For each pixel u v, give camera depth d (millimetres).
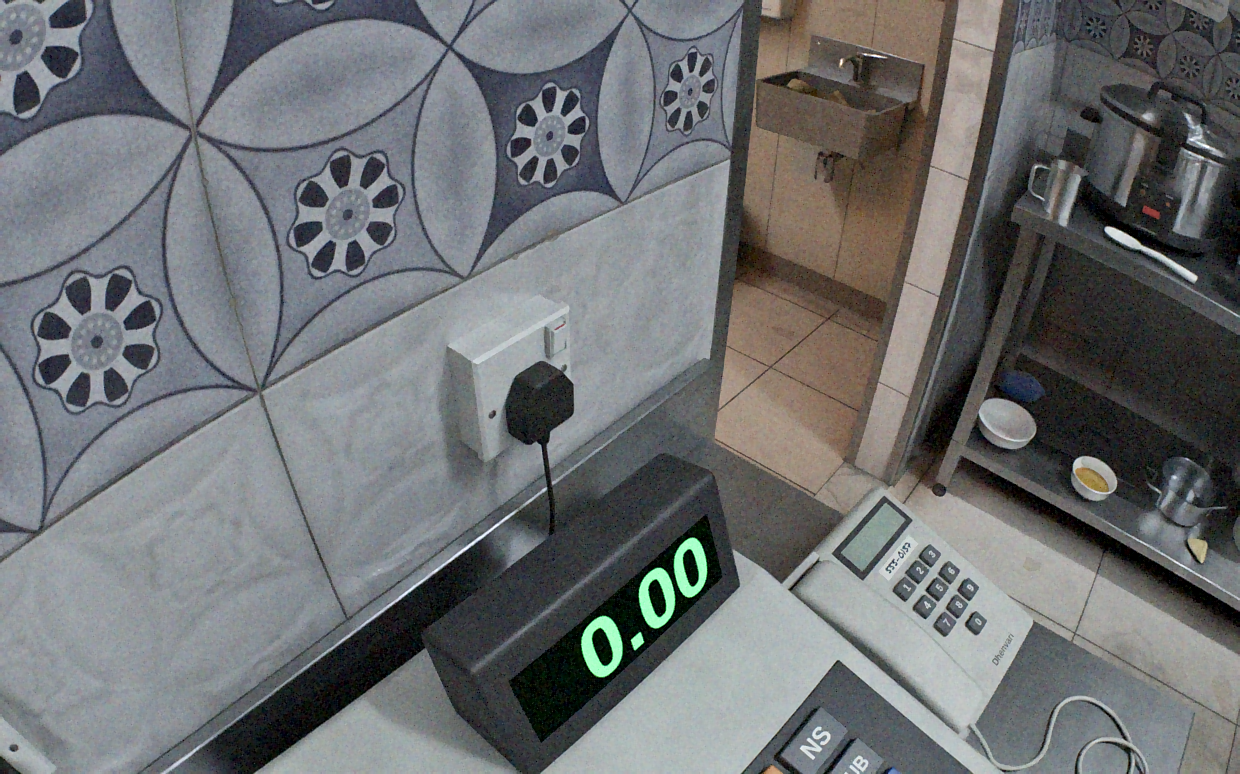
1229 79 1385
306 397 402
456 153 410
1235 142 1203
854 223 2509
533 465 615
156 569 356
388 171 378
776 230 2745
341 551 477
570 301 557
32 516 278
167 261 297
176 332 316
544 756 337
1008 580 1763
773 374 2398
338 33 312
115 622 341
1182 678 1476
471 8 364
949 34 1312
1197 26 1376
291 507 426
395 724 351
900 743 380
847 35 2150
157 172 272
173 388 327
